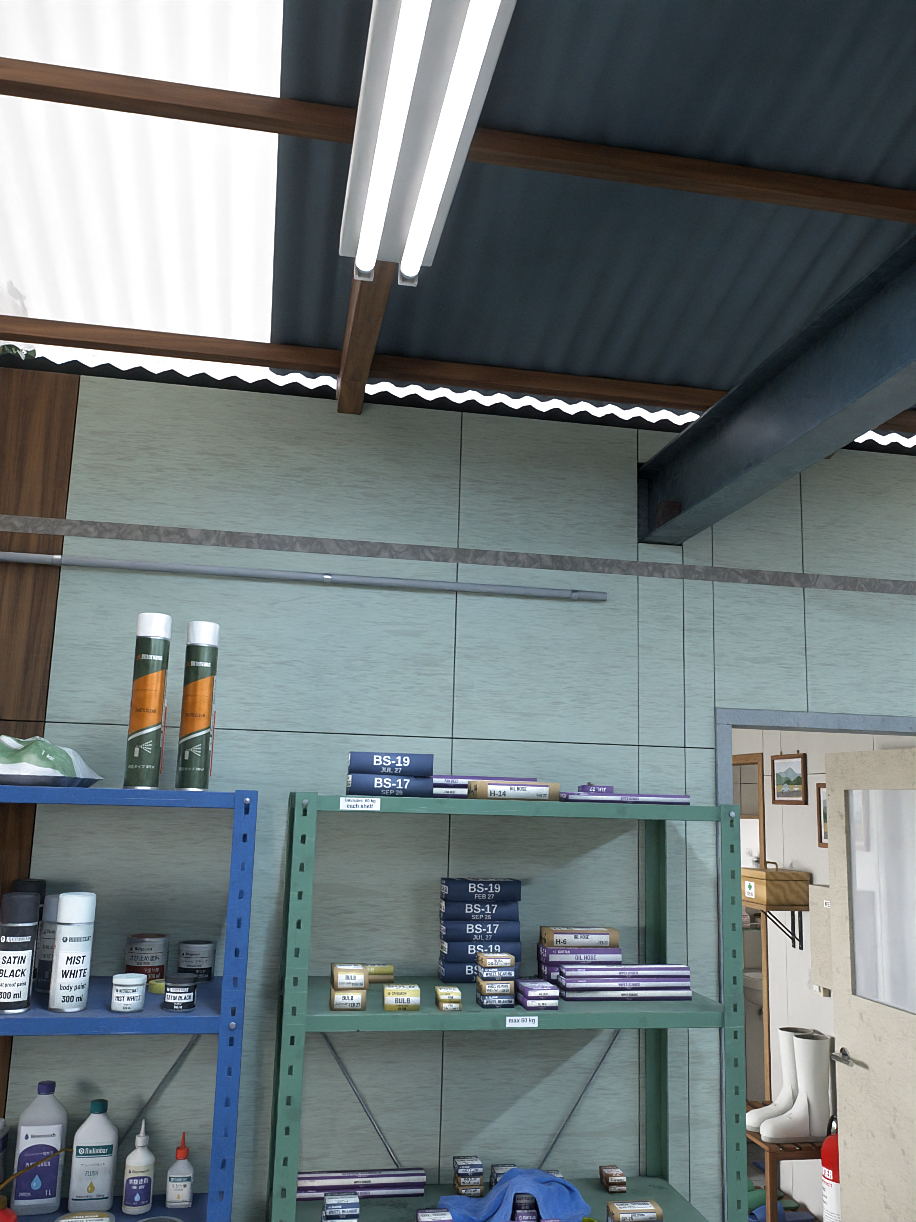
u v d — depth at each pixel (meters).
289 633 2.420
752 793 6.052
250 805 1.909
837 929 3.554
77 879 2.242
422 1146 2.278
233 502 2.449
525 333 2.524
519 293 2.382
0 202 2.128
